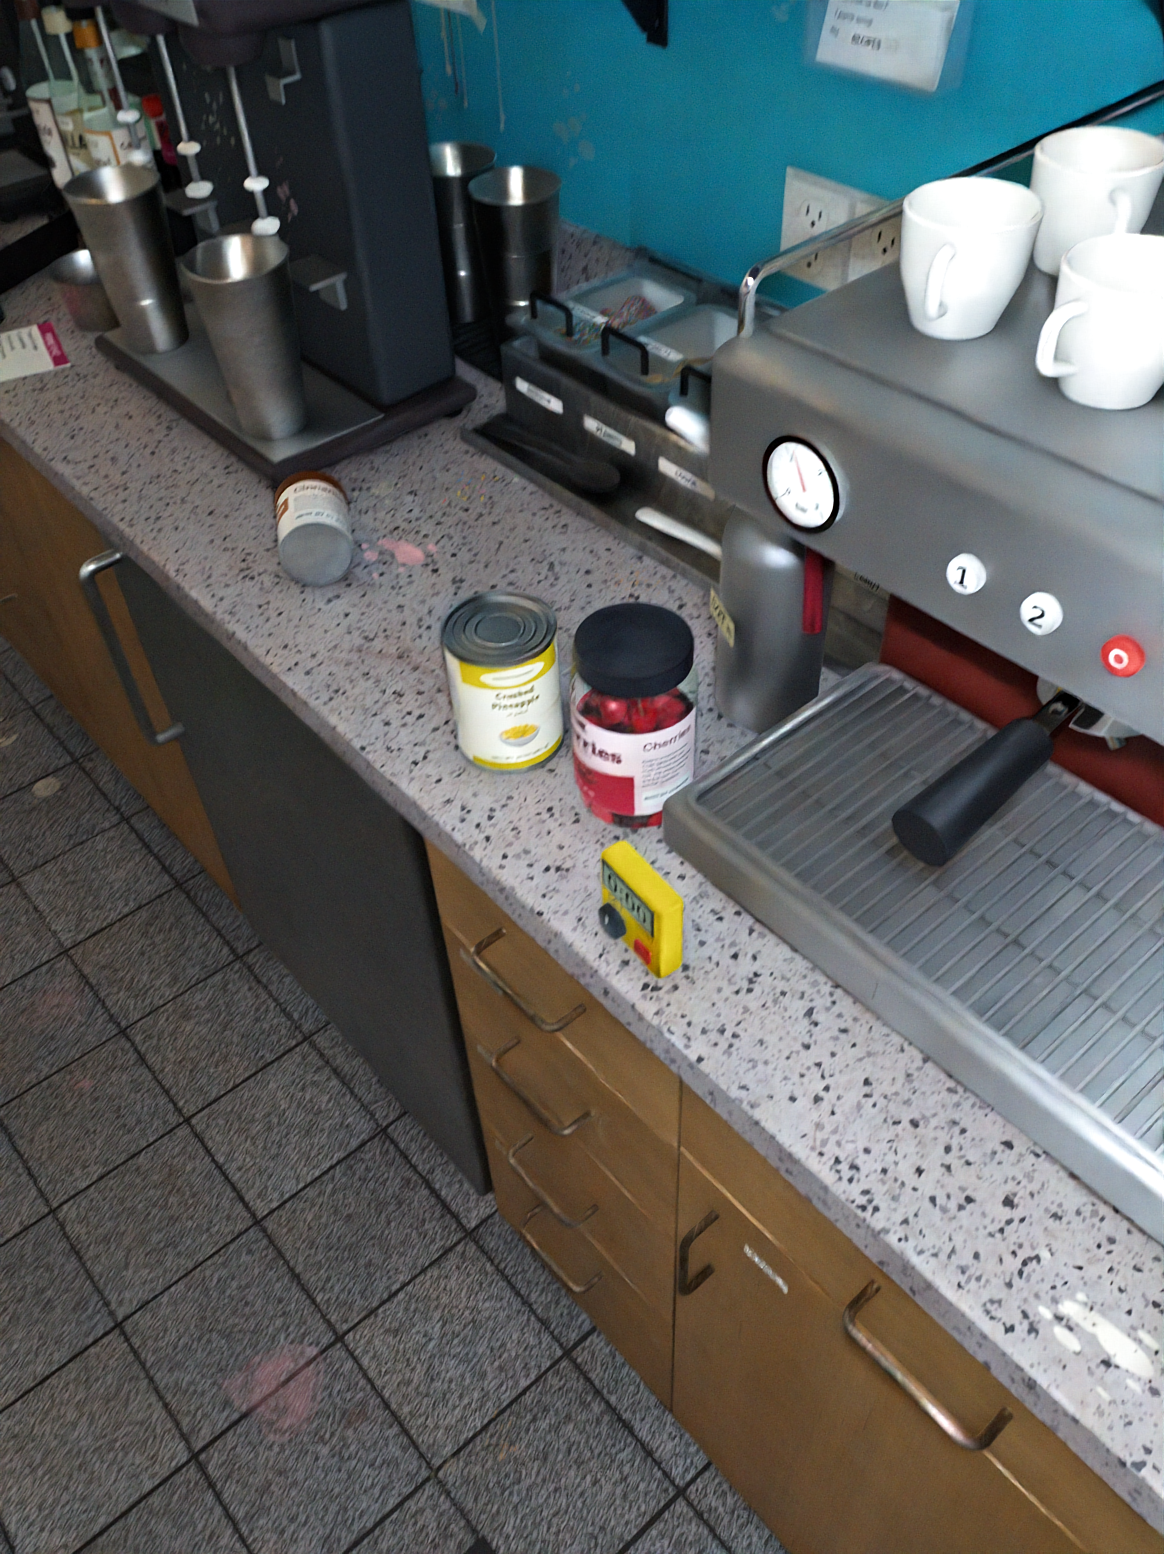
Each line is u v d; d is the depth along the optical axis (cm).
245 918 206.1
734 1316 106.6
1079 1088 67.0
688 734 88.9
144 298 137.5
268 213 129.9
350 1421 151.3
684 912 88.2
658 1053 83.9
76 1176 175.3
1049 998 72.0
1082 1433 64.9
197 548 122.0
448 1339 157.5
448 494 126.8
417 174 119.5
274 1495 146.1
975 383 58.1
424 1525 143.3
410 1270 163.9
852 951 75.3
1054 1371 66.0
